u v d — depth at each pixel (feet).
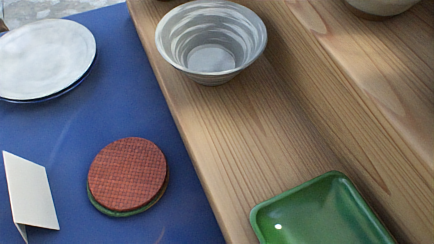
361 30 0.777
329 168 0.866
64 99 1.362
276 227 0.751
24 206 0.950
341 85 0.762
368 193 0.801
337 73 0.731
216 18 1.043
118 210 1.040
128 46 1.549
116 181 1.095
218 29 1.056
